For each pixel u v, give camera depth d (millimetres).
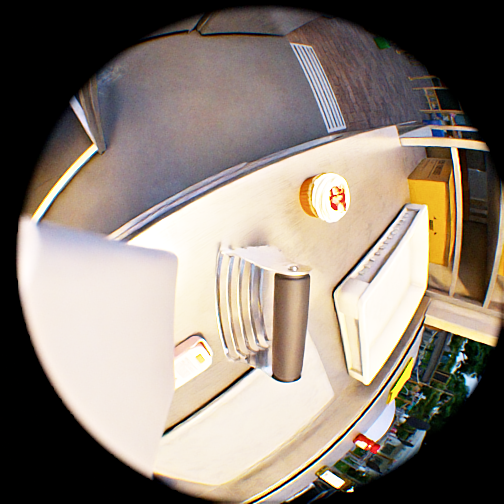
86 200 770
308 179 295
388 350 503
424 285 612
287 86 1268
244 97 1120
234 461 326
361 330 360
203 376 264
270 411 345
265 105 1211
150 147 905
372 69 1914
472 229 830
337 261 377
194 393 259
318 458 394
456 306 570
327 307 385
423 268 589
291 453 407
